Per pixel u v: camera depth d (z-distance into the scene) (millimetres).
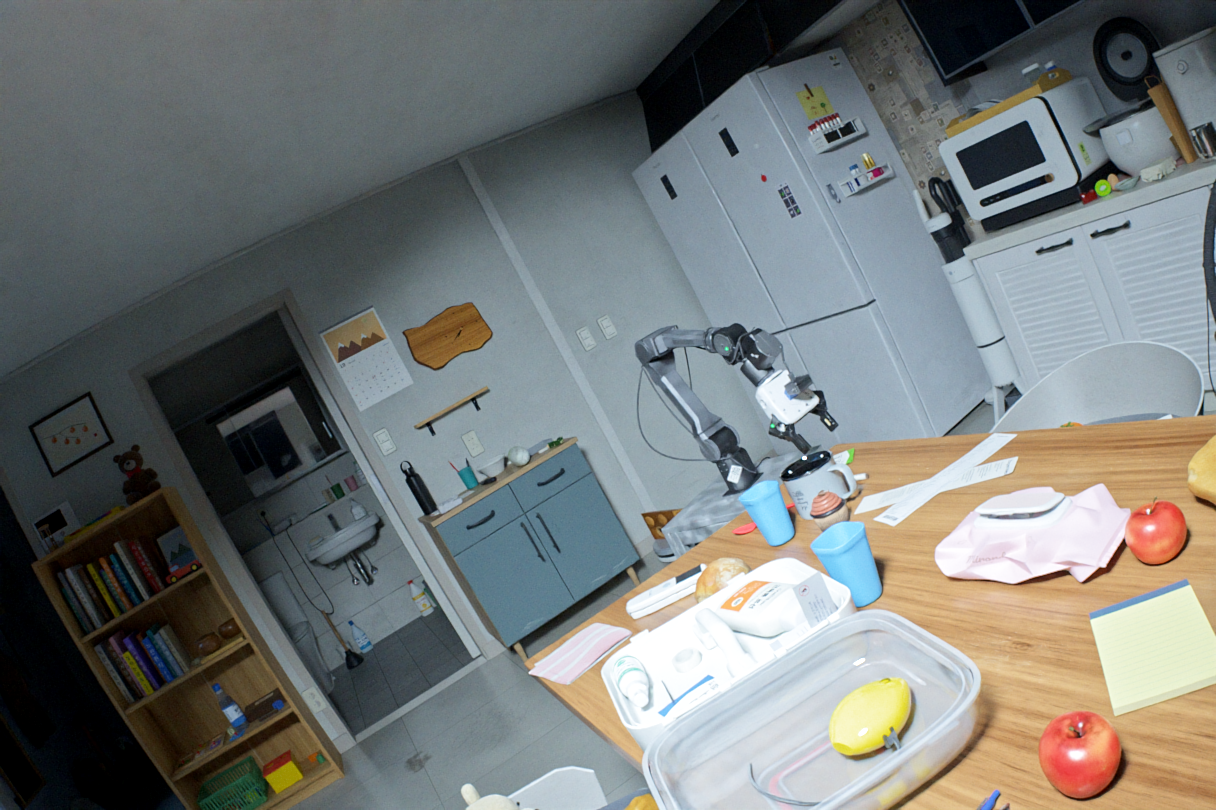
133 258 2658
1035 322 2582
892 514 1130
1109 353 1497
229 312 3317
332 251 3534
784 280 3543
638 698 859
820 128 3074
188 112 1928
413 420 3620
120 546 2815
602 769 2203
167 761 2822
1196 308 1986
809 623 789
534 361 3888
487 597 3272
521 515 3380
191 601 3109
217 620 3146
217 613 3150
